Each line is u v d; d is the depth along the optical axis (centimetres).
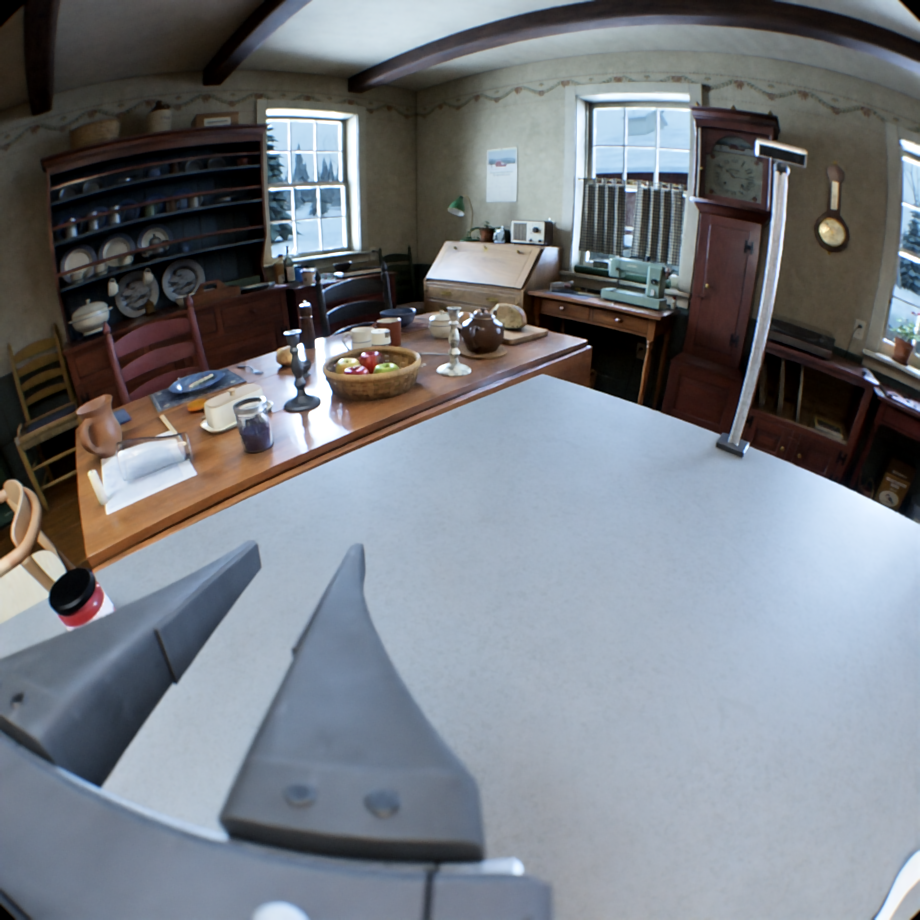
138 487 70.8
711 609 40.5
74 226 150.0
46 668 5.3
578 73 208.6
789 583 42.3
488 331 131.7
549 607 42.4
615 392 307.5
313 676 7.3
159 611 8.9
